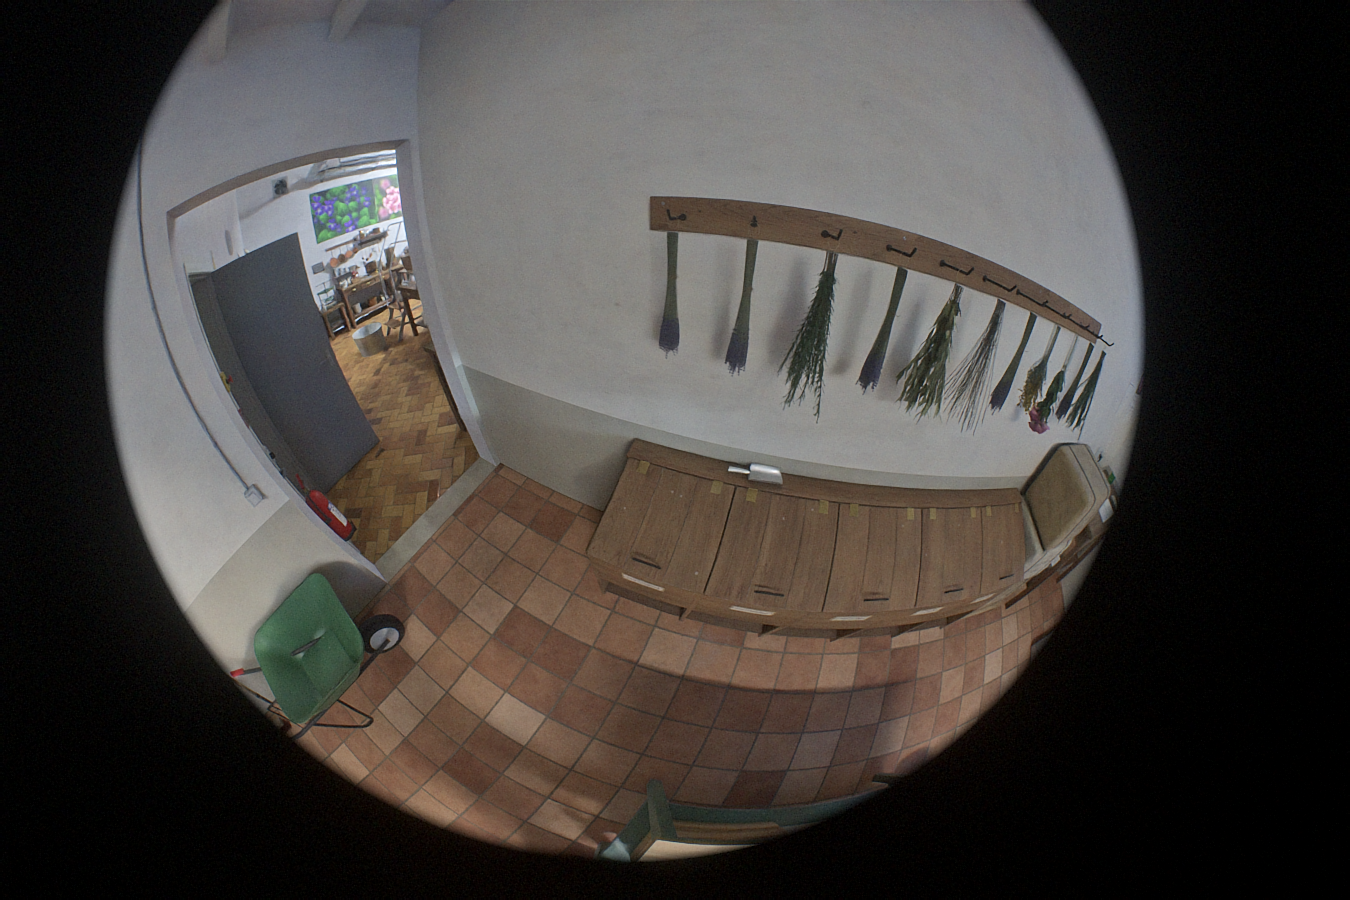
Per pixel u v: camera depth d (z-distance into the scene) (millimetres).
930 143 394
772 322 837
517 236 1096
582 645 980
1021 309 356
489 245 1180
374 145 929
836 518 817
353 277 4540
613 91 715
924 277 556
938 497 684
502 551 1475
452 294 1449
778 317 822
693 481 1079
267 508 490
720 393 1022
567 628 1068
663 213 814
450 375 1757
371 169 4576
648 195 830
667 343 830
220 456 314
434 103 965
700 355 992
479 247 1211
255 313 975
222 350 703
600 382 1243
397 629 743
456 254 1301
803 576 699
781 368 808
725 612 834
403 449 2149
